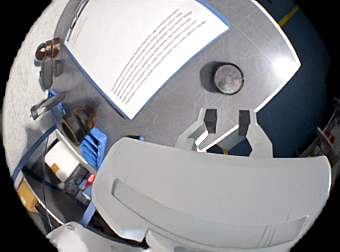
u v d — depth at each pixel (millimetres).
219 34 97
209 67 127
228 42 102
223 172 51
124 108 184
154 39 116
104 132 241
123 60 139
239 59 110
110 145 264
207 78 135
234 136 961
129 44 124
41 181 269
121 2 80
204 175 55
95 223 3736
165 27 105
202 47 112
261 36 81
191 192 51
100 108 203
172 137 200
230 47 105
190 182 55
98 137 228
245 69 115
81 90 190
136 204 58
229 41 101
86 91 188
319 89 447
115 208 53
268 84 114
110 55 136
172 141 205
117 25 106
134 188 64
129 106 180
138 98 168
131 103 176
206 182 52
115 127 221
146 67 140
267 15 55
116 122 212
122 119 204
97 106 202
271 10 314
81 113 158
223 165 54
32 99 161
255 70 111
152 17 98
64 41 118
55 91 219
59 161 362
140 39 118
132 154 84
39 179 246
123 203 60
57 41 109
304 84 595
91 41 122
